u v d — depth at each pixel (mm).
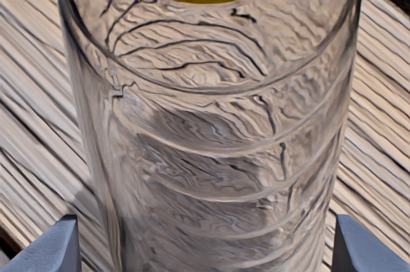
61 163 277
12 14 294
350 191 270
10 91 285
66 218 124
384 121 276
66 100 283
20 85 286
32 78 286
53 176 276
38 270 110
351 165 272
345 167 272
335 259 124
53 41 290
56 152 278
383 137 274
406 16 288
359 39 285
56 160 277
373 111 277
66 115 282
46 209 273
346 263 114
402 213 267
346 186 270
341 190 270
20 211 273
